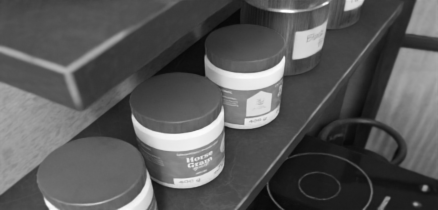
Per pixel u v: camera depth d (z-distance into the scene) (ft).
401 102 5.107
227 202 1.701
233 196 1.721
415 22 4.332
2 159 1.672
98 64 0.703
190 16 0.861
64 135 1.906
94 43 0.703
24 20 0.755
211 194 1.729
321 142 3.762
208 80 1.606
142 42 0.772
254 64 1.697
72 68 0.663
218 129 1.585
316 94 2.143
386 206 3.294
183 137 1.512
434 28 4.315
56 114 1.812
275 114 1.985
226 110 1.896
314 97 2.128
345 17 2.490
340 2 2.402
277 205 3.312
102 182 1.281
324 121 6.200
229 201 1.705
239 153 1.879
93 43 0.703
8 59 0.706
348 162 3.603
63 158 1.346
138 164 1.328
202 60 2.342
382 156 5.386
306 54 2.161
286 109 2.069
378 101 5.130
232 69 1.721
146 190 1.357
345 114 6.888
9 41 0.710
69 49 0.692
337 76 2.240
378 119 5.391
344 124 4.971
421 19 4.280
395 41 4.494
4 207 1.688
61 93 0.704
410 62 4.679
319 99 2.117
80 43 0.704
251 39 1.788
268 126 1.991
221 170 1.791
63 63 0.667
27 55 0.684
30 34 0.724
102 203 1.233
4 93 1.552
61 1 0.799
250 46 1.754
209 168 1.690
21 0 0.804
